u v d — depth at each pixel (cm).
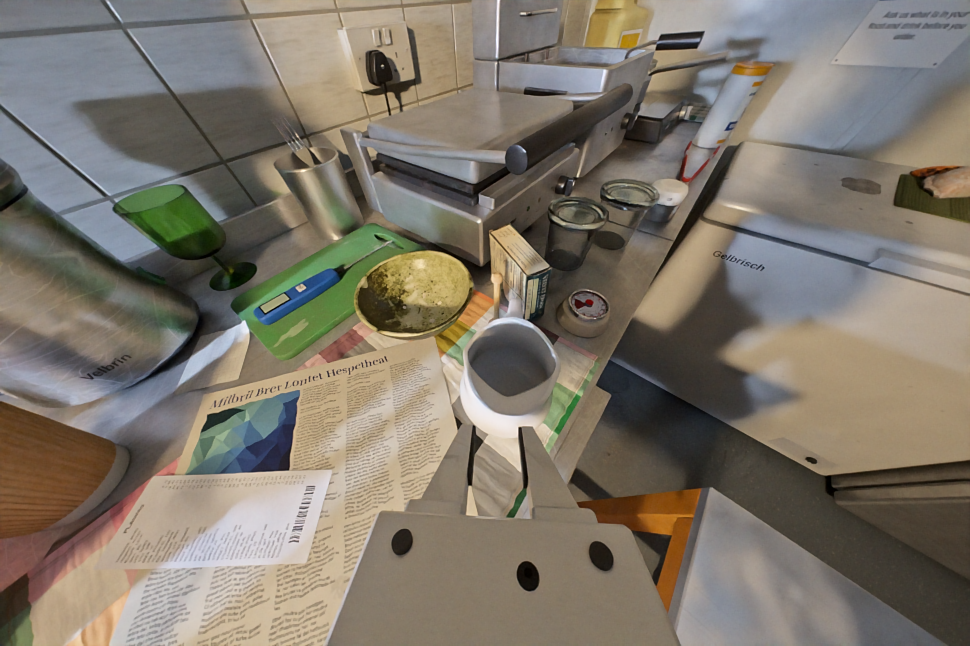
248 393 30.5
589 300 33.3
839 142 83.1
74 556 21.8
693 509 27.5
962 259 47.5
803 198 61.9
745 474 97.8
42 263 23.6
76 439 22.8
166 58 34.2
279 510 23.1
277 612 19.3
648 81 74.0
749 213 61.4
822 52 75.6
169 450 26.9
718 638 20.9
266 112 43.9
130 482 25.2
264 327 35.4
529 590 6.4
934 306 53.0
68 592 20.5
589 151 54.8
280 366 32.8
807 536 86.3
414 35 55.9
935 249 49.0
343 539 21.8
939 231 52.1
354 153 42.3
